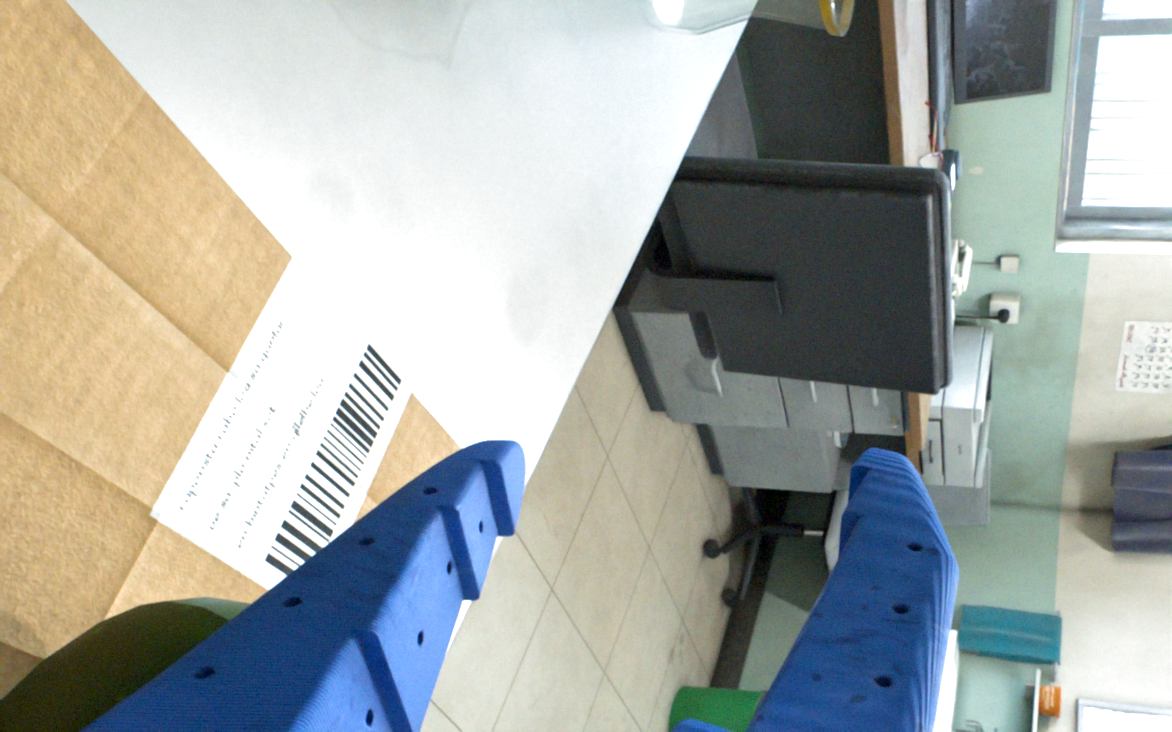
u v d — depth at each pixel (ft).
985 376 9.226
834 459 10.265
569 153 1.092
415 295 0.845
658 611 9.351
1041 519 11.952
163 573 0.605
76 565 0.549
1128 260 8.939
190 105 0.612
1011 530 11.907
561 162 1.076
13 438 0.510
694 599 10.346
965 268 8.544
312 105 0.712
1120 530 11.067
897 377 5.399
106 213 0.551
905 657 0.288
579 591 7.659
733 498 11.428
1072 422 10.767
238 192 0.653
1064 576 11.410
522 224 1.006
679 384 8.286
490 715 6.499
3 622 0.512
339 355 0.742
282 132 0.687
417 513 0.336
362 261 0.776
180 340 0.604
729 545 10.545
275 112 0.679
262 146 0.670
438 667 0.341
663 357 8.053
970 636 10.762
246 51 0.651
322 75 0.719
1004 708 10.480
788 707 0.267
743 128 5.912
